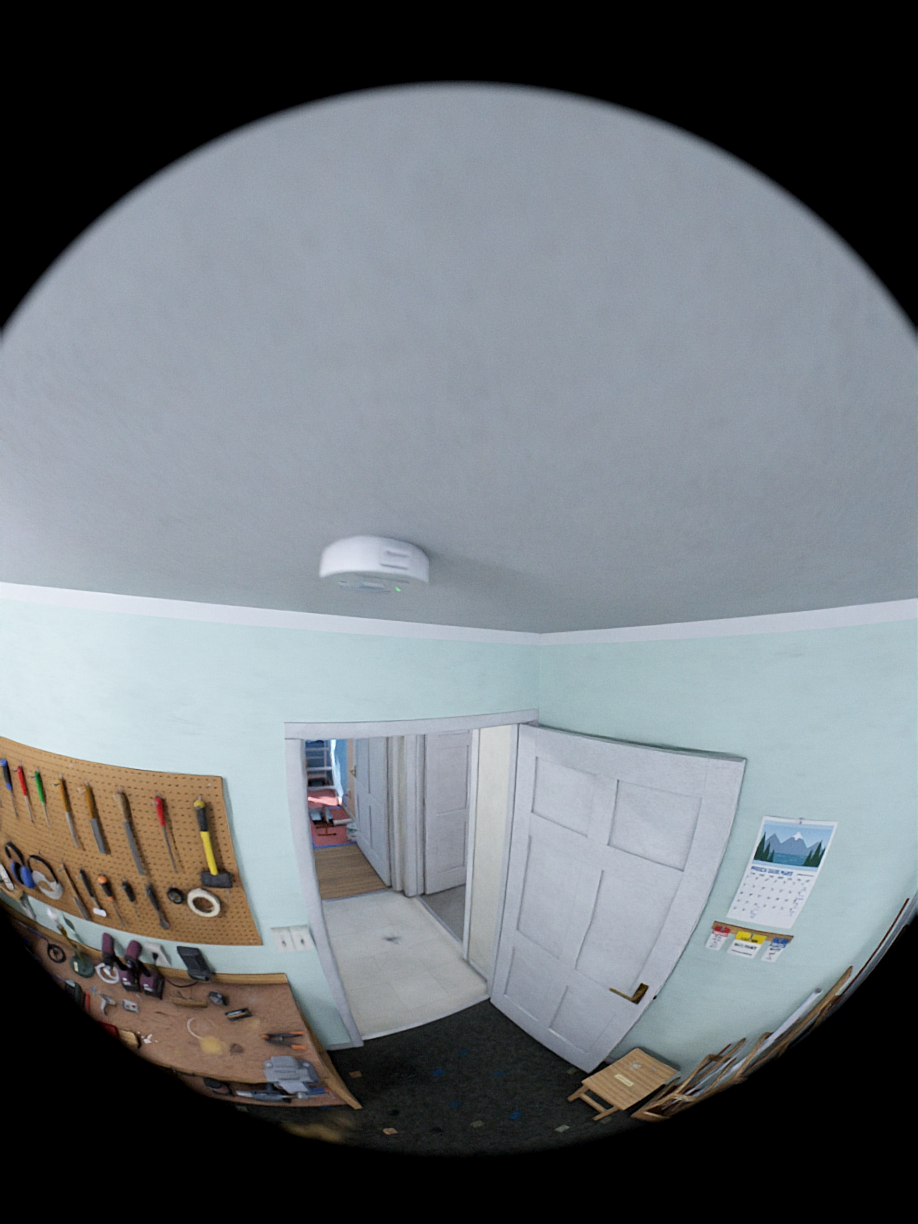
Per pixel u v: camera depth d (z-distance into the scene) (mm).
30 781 310
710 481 175
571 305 77
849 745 412
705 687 855
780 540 236
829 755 463
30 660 407
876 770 304
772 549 262
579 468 190
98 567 363
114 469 138
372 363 111
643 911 729
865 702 392
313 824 3634
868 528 144
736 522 224
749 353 69
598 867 925
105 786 520
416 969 1481
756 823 604
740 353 71
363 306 80
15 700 338
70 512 167
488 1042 786
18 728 328
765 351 63
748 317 52
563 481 209
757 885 508
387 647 1109
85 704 538
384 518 283
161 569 418
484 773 1740
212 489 203
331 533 317
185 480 181
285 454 174
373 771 2927
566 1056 565
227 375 100
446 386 128
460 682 1252
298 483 213
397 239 53
